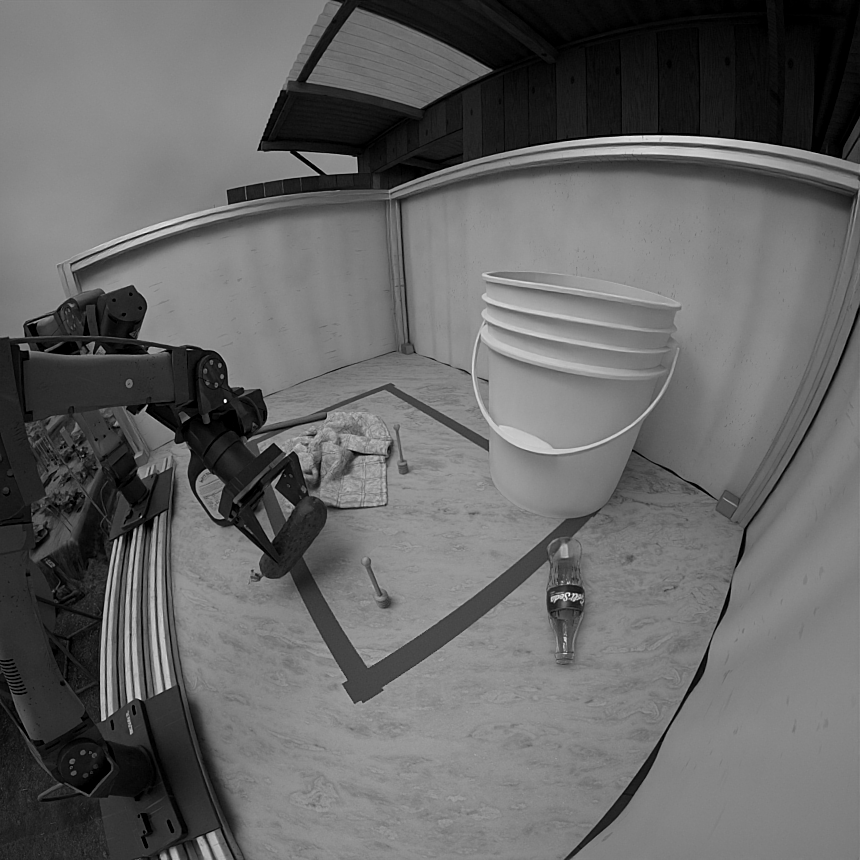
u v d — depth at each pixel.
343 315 1.014
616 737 0.230
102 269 0.379
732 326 0.378
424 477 0.604
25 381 0.076
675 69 0.346
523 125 0.868
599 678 0.294
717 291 0.373
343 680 0.300
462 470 0.619
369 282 1.015
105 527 1.252
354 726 0.255
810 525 0.205
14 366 0.062
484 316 0.415
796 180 0.162
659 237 0.403
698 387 0.485
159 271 0.512
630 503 0.531
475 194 0.645
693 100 0.391
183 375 0.238
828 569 0.139
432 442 0.698
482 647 0.343
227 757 0.189
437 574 0.433
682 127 0.484
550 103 0.722
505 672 0.315
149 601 0.332
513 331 0.366
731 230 0.297
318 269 0.863
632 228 0.430
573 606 0.336
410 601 0.397
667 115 0.487
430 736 0.252
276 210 0.647
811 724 0.066
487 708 0.279
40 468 1.961
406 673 0.314
